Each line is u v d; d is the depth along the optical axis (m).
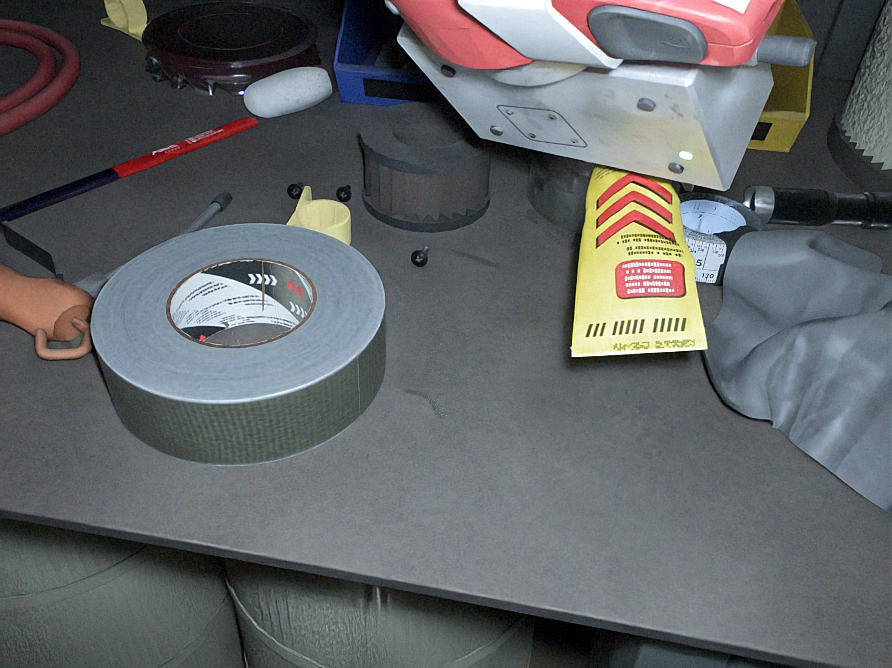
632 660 0.398
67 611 0.757
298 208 0.506
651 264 0.330
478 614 0.662
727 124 0.290
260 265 0.424
